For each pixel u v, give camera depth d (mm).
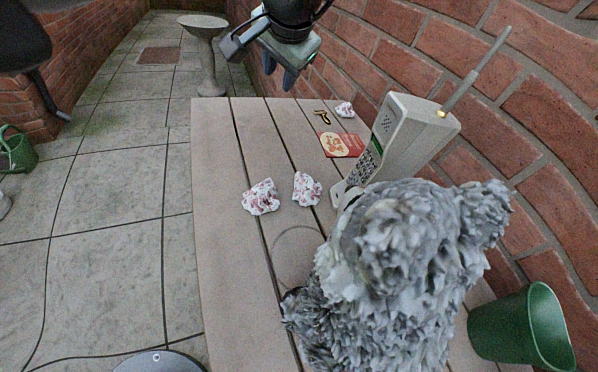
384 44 424
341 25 547
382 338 101
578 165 172
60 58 968
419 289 76
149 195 974
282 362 174
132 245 804
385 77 447
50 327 471
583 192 170
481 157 294
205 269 211
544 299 190
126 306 658
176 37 2420
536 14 170
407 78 391
